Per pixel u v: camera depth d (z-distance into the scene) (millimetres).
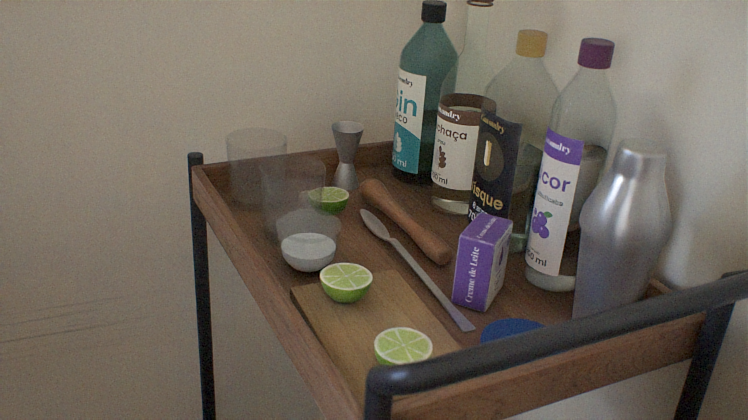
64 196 1086
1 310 1119
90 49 1015
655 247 705
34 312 1144
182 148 1135
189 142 1136
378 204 985
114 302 1197
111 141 1082
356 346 715
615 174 704
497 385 649
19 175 1045
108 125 1070
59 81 1015
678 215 814
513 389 661
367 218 973
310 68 1172
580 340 568
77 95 1033
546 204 805
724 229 763
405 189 1071
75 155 1068
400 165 1075
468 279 793
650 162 683
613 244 705
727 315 724
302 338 686
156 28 1041
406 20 1210
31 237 1091
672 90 795
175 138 1123
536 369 665
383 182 1088
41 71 999
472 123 938
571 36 922
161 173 1137
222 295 1283
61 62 1005
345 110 1232
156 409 1326
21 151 1032
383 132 1285
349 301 764
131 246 1168
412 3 1202
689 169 791
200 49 1081
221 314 1299
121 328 1223
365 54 1204
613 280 727
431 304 811
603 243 715
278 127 1191
